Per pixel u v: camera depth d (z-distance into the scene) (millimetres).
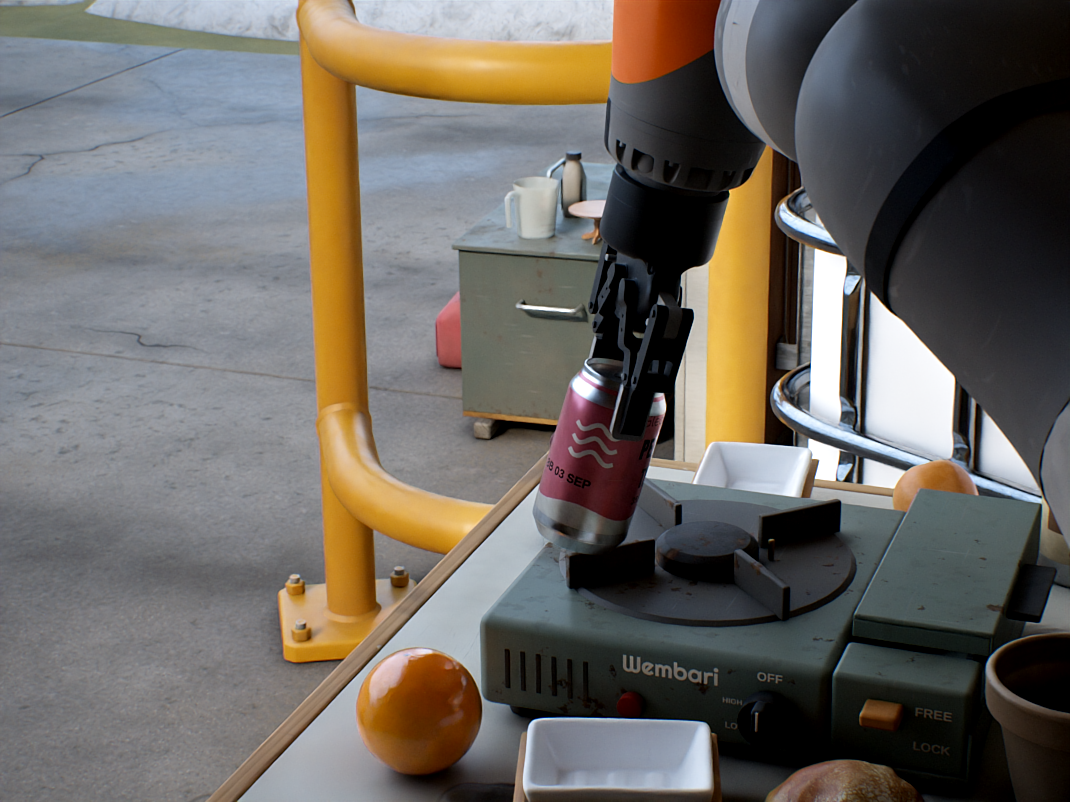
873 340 2149
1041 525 1604
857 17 863
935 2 854
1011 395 789
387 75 2677
